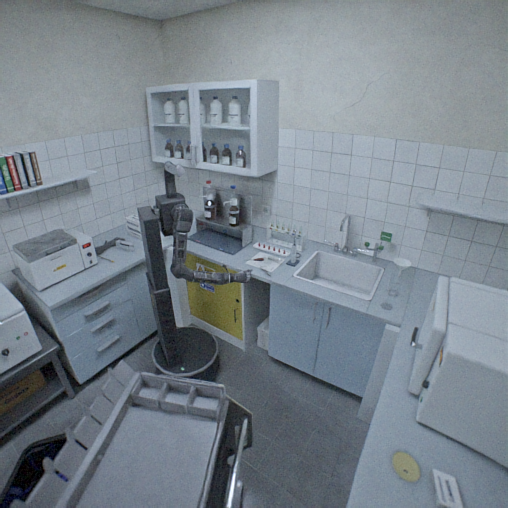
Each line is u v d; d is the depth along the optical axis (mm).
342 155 2126
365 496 823
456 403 904
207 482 812
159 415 1008
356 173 2112
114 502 762
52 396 1857
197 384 1090
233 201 2321
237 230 2345
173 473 828
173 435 940
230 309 2435
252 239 2527
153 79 2726
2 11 1672
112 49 2305
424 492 831
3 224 1919
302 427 1849
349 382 1961
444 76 1597
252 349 2530
